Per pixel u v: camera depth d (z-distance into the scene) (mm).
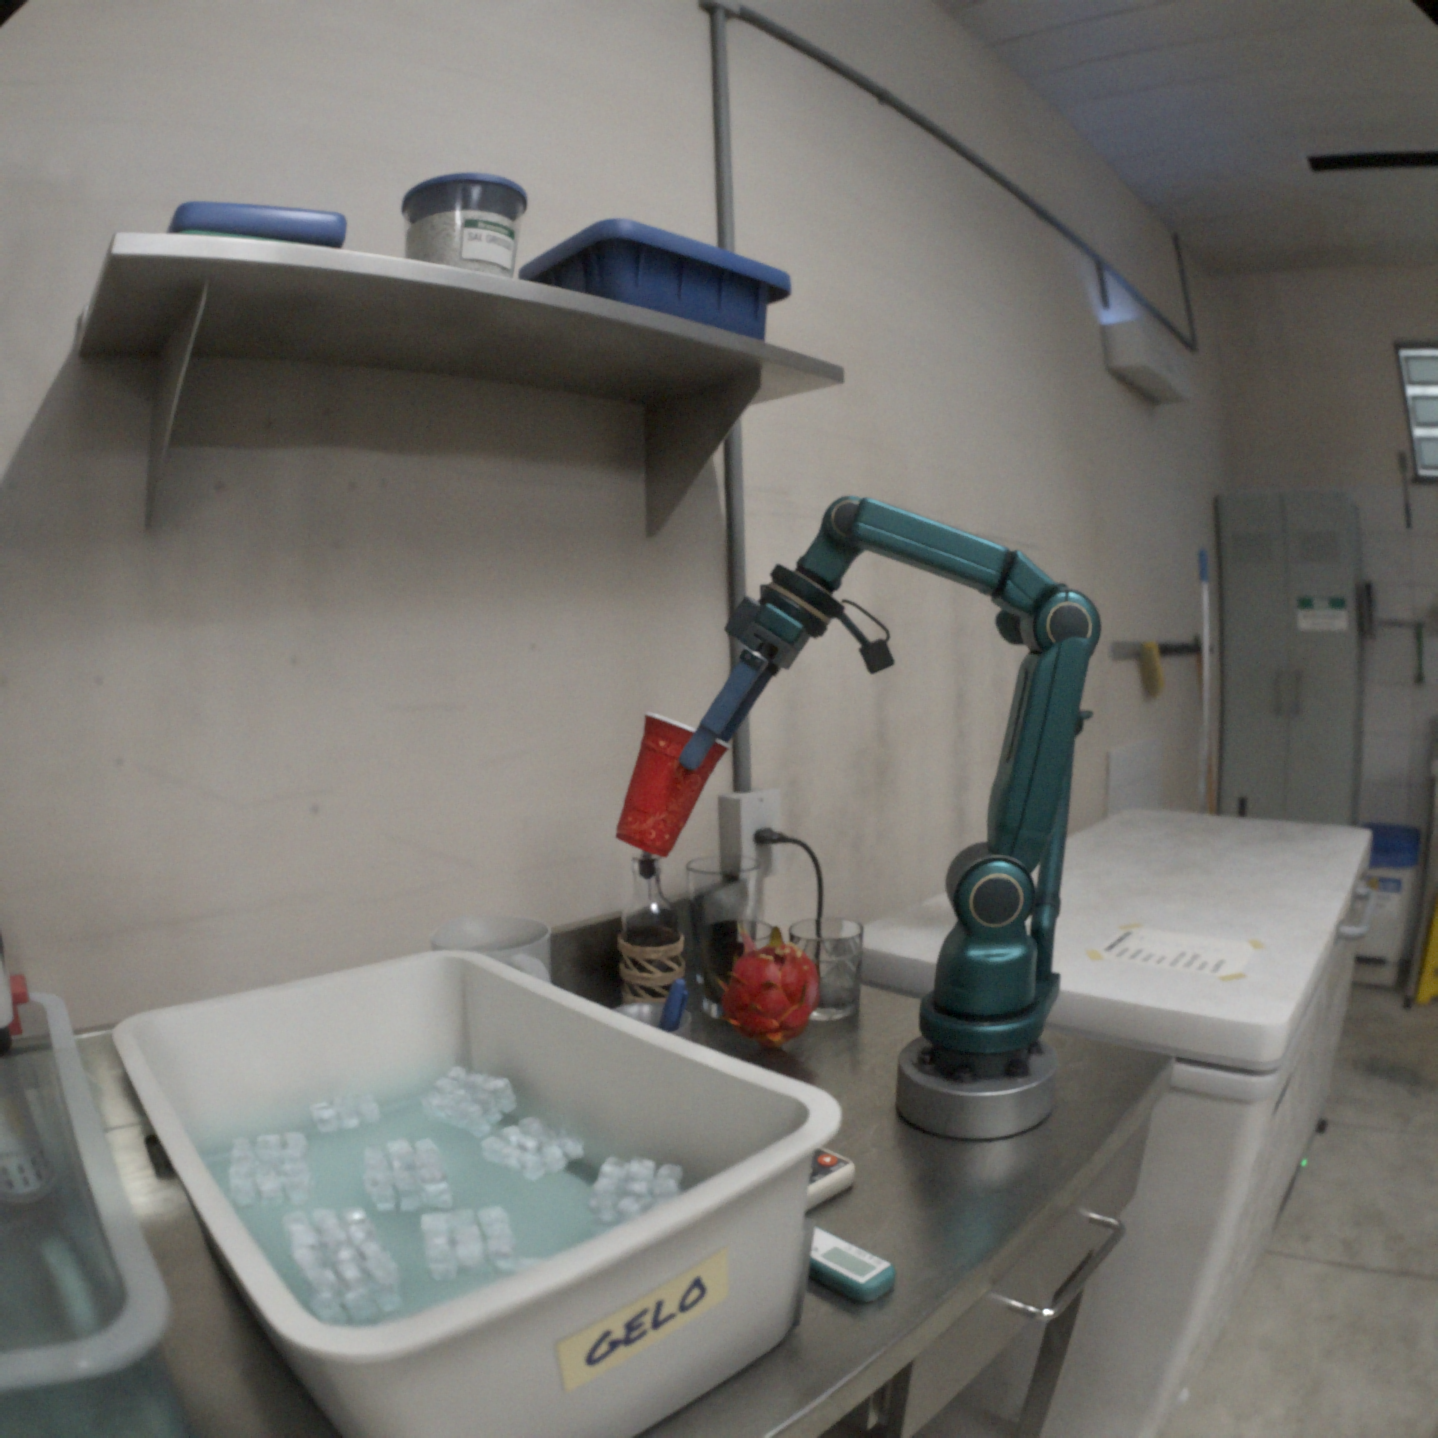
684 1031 734
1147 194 2559
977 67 1761
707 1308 408
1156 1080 772
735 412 1002
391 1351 262
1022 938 729
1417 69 1255
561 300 741
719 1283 412
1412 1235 1296
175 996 741
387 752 906
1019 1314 616
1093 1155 663
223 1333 421
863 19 1426
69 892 664
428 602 929
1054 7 1566
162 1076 546
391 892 914
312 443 818
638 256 846
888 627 1498
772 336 1273
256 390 767
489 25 875
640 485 1120
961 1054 739
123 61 564
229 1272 460
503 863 1012
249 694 795
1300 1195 1607
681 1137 550
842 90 1378
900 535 713
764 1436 385
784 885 1349
